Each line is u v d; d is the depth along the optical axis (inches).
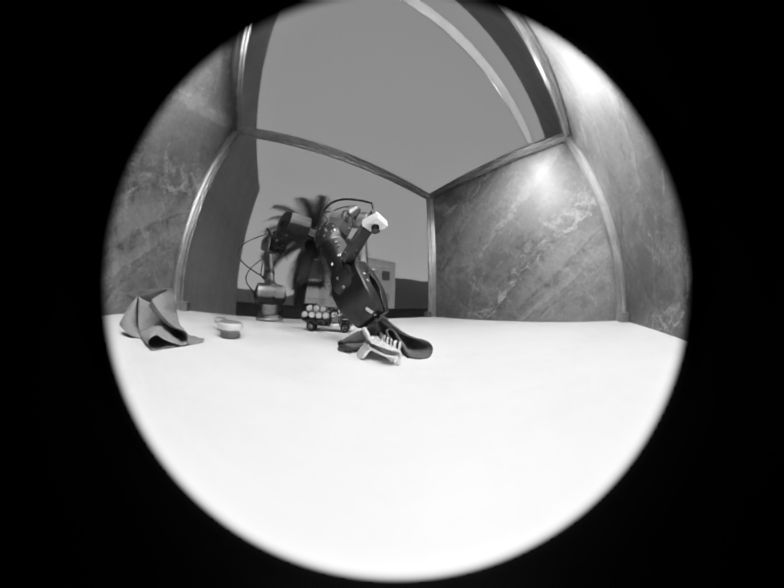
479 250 34.44
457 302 38.31
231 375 4.19
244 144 39.54
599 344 6.29
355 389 5.60
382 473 1.97
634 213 5.22
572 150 14.29
